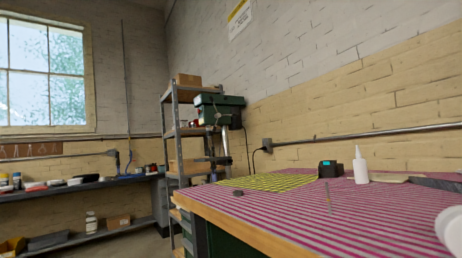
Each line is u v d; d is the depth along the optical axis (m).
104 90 2.904
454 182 0.444
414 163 0.738
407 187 0.528
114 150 2.839
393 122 0.786
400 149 0.771
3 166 2.274
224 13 1.819
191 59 2.551
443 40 0.660
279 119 1.303
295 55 1.171
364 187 0.574
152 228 2.915
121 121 2.978
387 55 0.792
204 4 2.158
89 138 2.741
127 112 2.982
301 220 0.376
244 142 1.649
